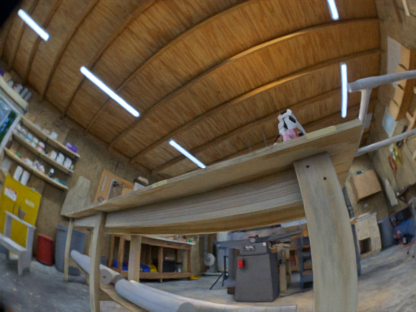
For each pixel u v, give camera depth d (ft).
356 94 7.257
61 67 4.131
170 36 4.778
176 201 1.813
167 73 6.174
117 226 2.314
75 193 6.188
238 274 5.309
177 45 5.164
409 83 3.023
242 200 1.411
